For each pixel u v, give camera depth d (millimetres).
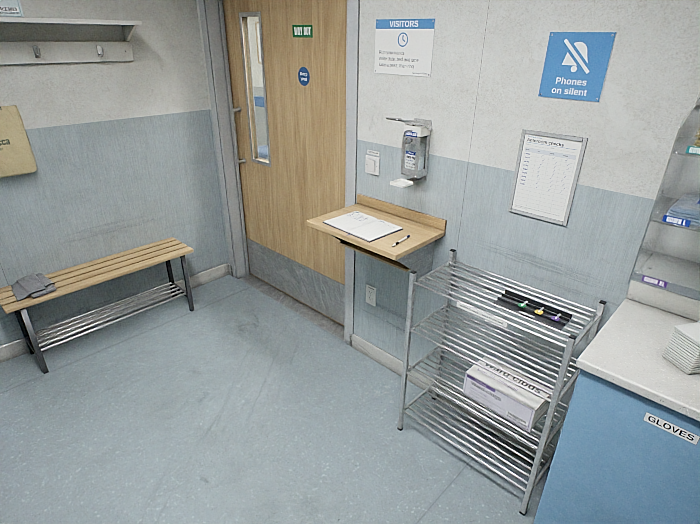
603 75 1410
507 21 1558
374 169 2175
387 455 2054
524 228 1756
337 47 2243
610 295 1612
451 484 1924
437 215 2022
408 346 1959
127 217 2871
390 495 1875
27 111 2326
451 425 2217
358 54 2035
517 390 1767
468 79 1721
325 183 2626
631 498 1307
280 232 3105
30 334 2406
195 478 1938
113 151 2687
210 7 2710
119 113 2645
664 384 1176
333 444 2106
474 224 1905
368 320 2591
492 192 1801
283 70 2567
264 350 2728
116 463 2001
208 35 2772
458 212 1941
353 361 2644
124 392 2397
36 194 2472
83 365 2588
